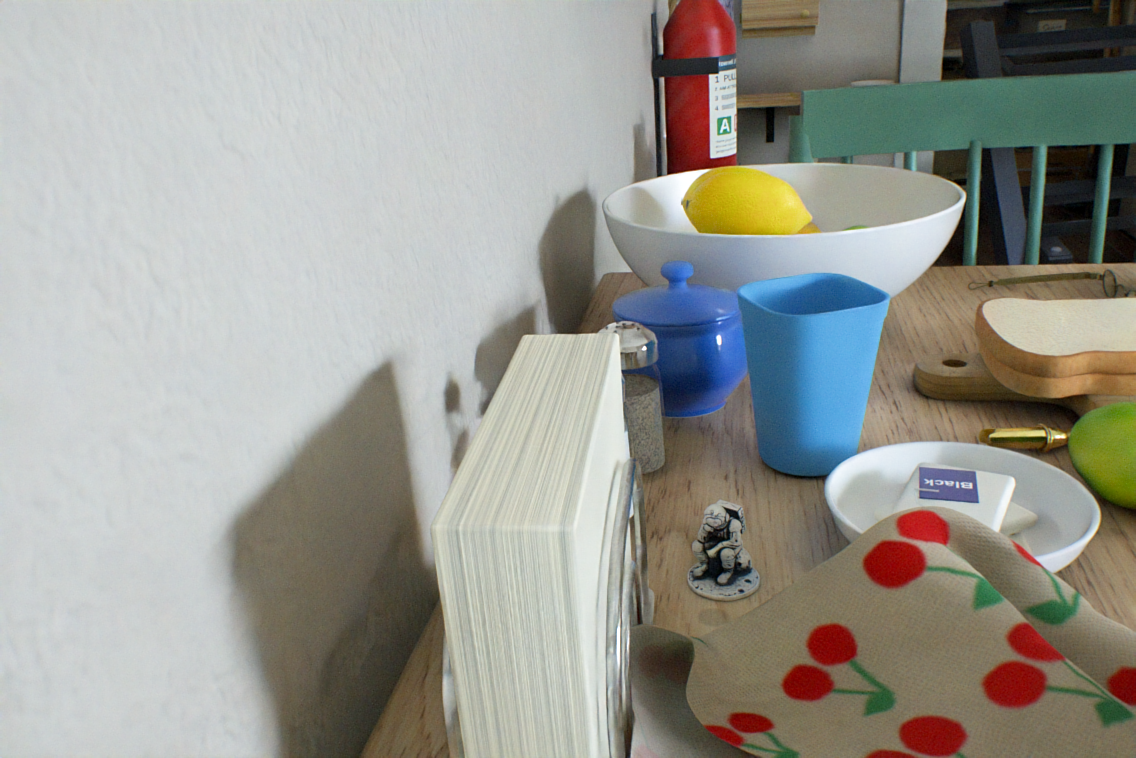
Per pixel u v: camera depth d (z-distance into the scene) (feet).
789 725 1.101
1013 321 1.934
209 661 0.904
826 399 1.595
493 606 0.841
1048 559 1.254
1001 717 1.045
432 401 1.527
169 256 0.840
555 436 0.962
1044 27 13.100
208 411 0.901
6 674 0.659
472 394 1.743
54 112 0.701
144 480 0.807
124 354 0.780
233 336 0.943
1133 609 1.292
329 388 1.157
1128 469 1.453
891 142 3.567
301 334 1.085
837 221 2.643
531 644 0.853
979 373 1.912
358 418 1.242
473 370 1.749
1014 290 2.545
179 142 0.854
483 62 1.804
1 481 0.653
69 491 0.718
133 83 0.790
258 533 0.993
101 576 0.754
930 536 1.234
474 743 0.909
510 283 2.010
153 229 0.817
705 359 1.852
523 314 2.124
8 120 0.658
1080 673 1.066
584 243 2.879
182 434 0.860
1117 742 0.968
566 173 2.600
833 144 3.574
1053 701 1.033
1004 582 1.219
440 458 1.567
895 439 1.798
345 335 1.201
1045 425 1.810
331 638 1.166
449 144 1.606
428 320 1.507
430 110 1.511
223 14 0.923
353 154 1.223
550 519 0.813
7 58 0.657
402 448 1.398
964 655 1.124
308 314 1.102
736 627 1.268
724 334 1.865
